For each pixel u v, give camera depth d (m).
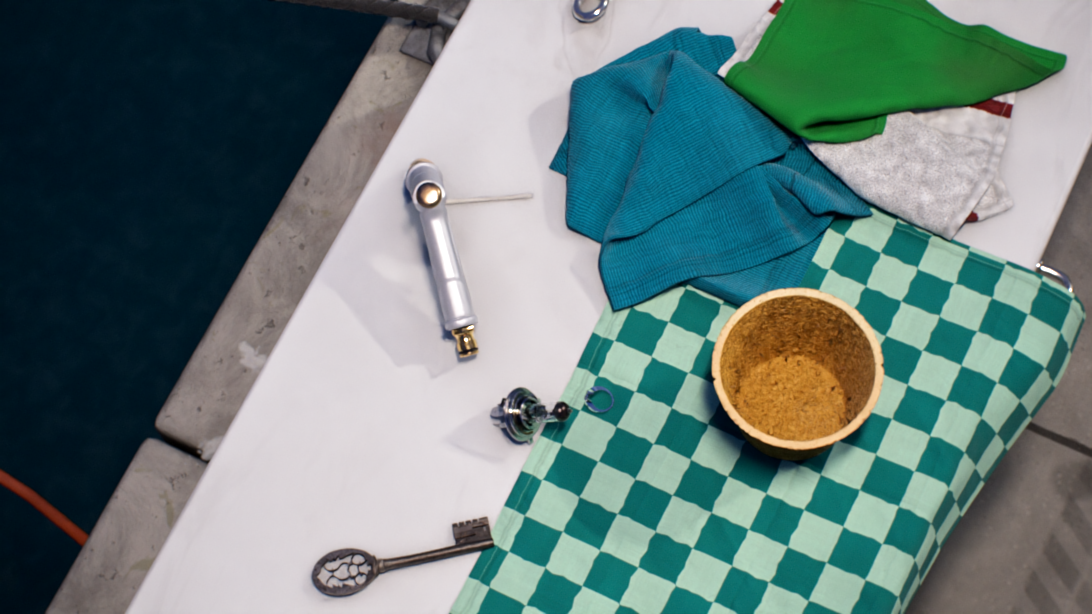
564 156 1.895
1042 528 2.340
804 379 1.816
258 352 2.318
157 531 2.252
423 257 1.872
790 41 1.912
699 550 1.770
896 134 1.865
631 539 1.775
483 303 1.855
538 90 1.924
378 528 1.788
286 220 2.371
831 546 1.767
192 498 1.803
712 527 1.776
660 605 1.755
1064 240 2.457
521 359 1.835
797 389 1.813
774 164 1.859
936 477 1.784
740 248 1.853
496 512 1.789
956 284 1.843
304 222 2.369
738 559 1.766
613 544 1.774
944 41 1.900
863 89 1.862
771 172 1.852
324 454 1.812
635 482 1.792
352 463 1.809
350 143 2.401
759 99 1.857
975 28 1.920
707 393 1.817
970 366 1.817
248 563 1.781
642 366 1.828
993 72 1.884
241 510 1.798
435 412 1.822
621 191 1.872
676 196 1.862
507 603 1.761
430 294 1.859
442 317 1.851
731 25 1.940
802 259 1.851
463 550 1.769
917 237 1.860
